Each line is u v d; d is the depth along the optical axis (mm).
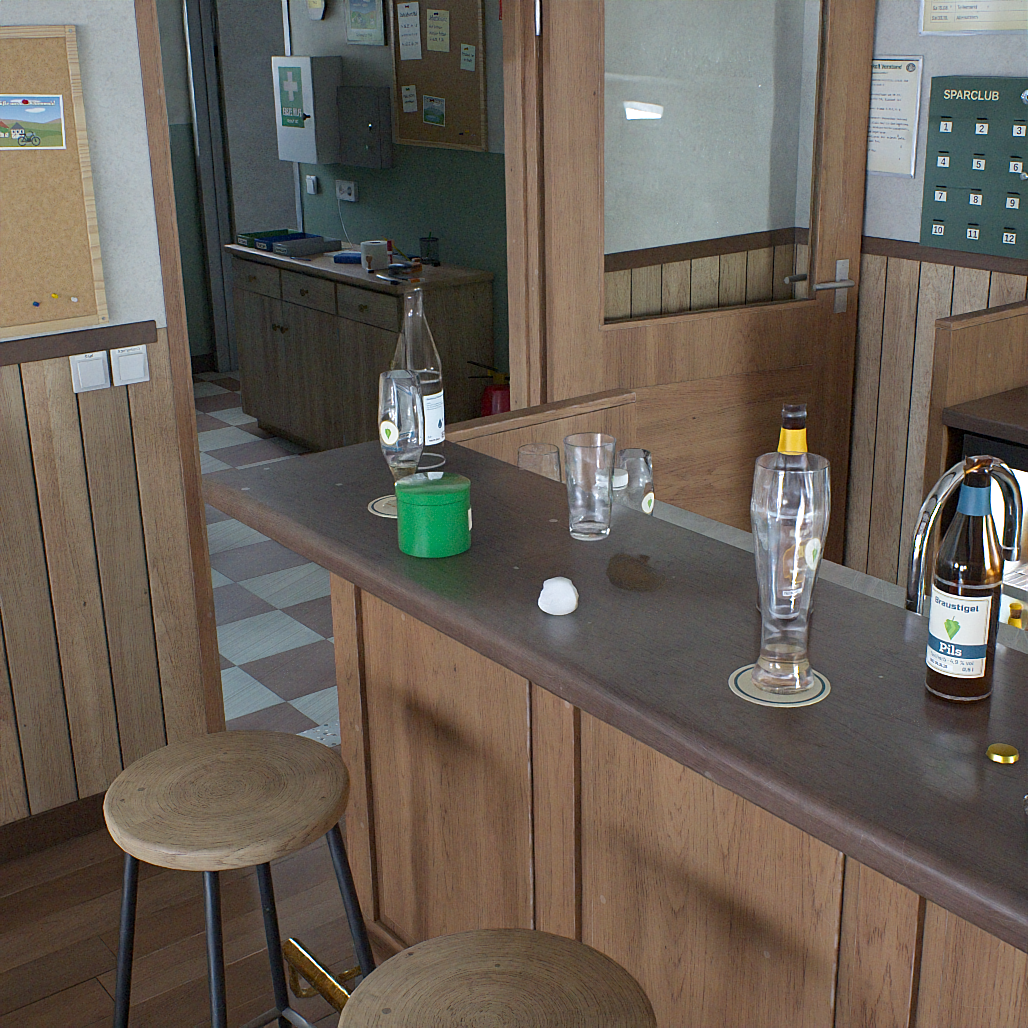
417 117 5706
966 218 3689
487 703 2148
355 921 2044
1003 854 1209
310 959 2502
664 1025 1960
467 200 5577
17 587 3093
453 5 5361
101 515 3169
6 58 2794
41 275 2942
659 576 1823
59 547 3128
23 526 3067
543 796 2069
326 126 6117
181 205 7433
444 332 5481
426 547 1895
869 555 4323
